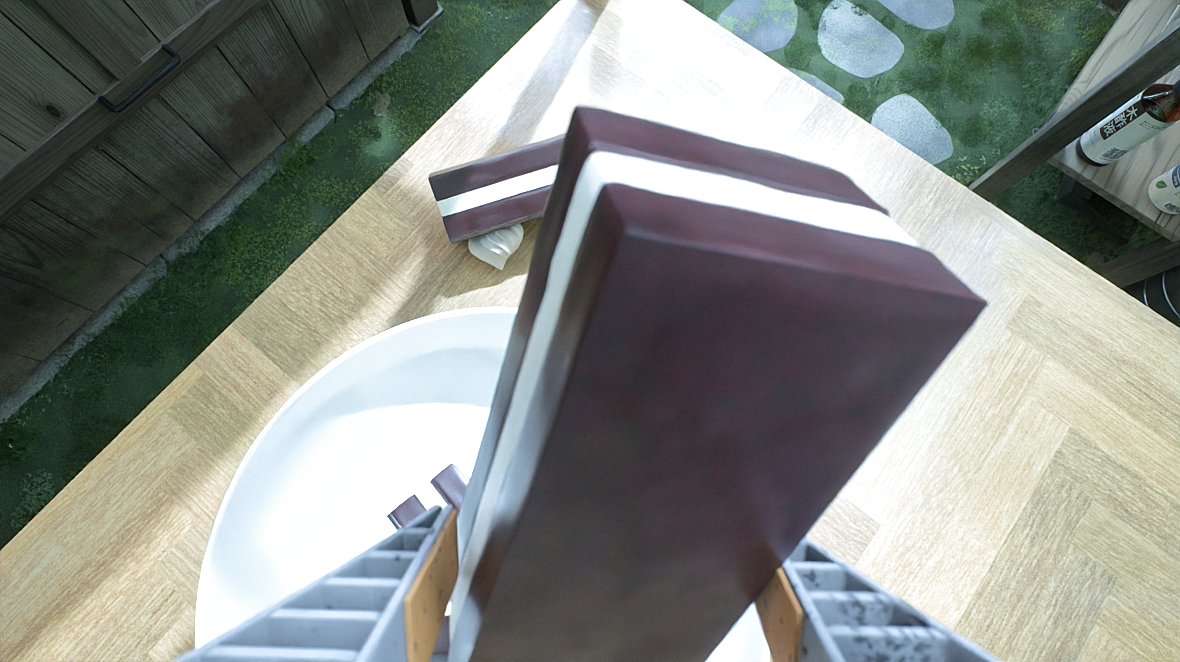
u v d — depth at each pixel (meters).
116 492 0.377
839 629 0.098
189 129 1.146
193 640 0.356
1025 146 1.198
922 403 0.404
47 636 0.355
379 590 0.109
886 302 0.080
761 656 0.271
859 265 0.079
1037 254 0.436
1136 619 0.372
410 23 1.469
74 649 0.353
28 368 1.195
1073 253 1.353
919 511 0.386
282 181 1.360
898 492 0.389
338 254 0.422
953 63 1.487
